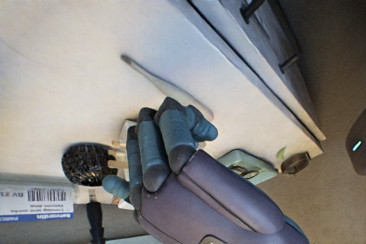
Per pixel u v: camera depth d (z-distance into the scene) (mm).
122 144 226
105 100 200
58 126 217
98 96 193
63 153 264
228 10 179
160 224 106
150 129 110
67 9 126
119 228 507
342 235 594
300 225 673
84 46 148
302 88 461
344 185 587
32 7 121
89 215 374
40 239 386
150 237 541
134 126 133
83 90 183
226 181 90
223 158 390
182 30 155
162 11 140
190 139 94
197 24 160
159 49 164
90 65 163
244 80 220
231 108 262
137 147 124
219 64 193
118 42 152
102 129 238
